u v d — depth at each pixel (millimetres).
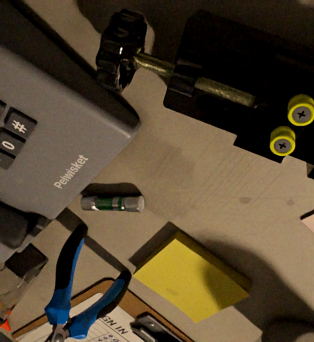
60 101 189
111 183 260
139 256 303
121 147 212
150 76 197
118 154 241
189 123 207
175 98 180
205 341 350
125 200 252
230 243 255
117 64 150
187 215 253
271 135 156
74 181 241
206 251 267
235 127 178
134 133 205
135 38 168
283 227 229
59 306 249
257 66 157
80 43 200
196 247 264
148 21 179
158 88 200
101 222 293
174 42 181
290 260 245
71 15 191
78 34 197
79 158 222
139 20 155
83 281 362
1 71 179
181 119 207
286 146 150
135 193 258
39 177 242
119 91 170
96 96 198
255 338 317
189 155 221
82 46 201
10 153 226
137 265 312
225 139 205
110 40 147
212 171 222
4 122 206
